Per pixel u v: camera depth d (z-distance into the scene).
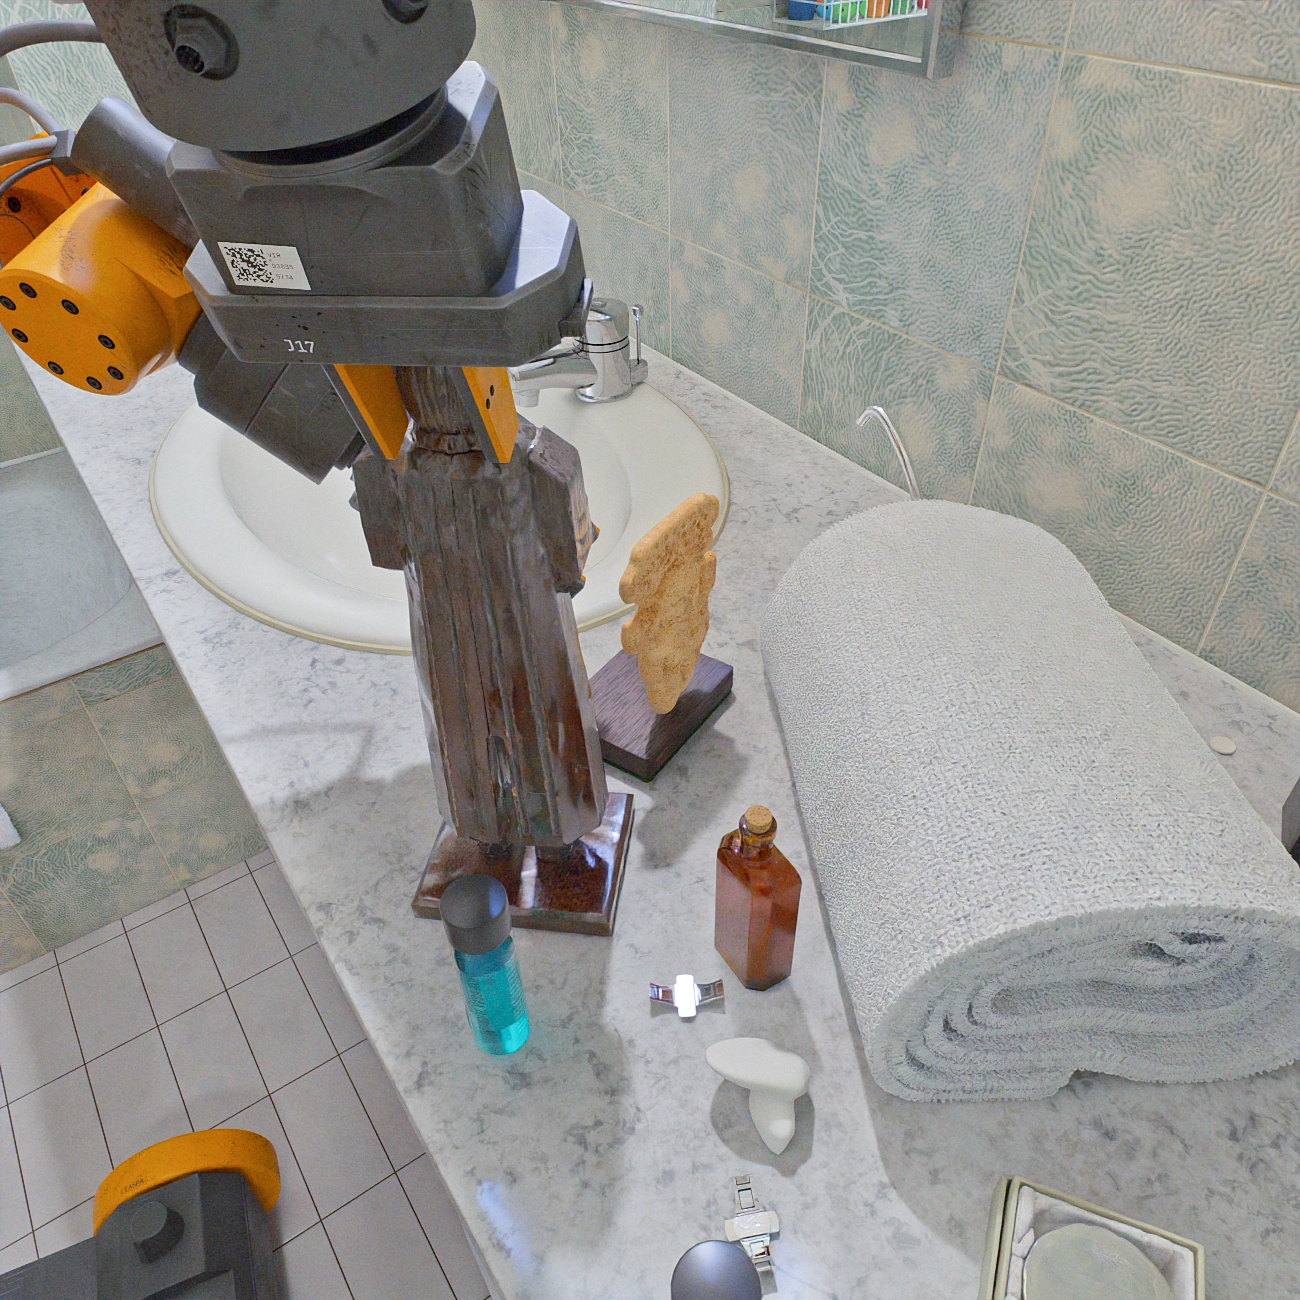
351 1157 1.312
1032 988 0.439
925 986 0.399
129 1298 1.002
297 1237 1.238
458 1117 0.448
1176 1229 0.408
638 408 0.960
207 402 0.472
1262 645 0.639
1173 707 0.501
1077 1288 0.367
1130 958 0.424
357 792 0.600
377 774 0.611
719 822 0.577
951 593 0.545
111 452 0.935
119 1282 1.015
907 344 0.788
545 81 1.065
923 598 0.541
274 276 0.286
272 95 0.222
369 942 0.520
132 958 1.550
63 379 0.457
